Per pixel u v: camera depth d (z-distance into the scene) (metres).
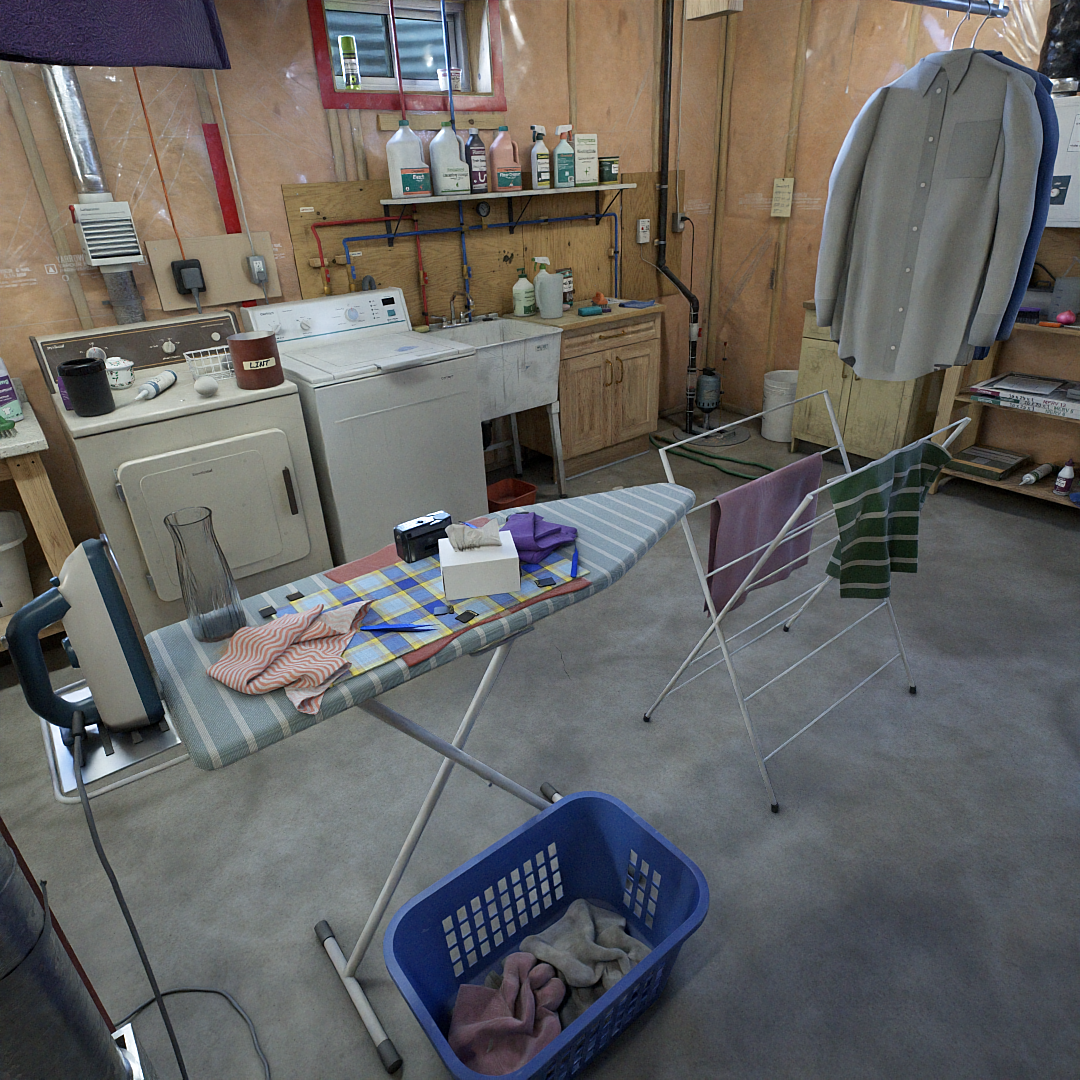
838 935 1.552
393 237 3.254
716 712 2.204
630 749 2.081
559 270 3.818
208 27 0.771
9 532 2.645
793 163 4.031
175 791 2.021
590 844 1.617
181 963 1.567
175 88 2.625
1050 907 1.586
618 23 3.659
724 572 1.955
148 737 0.953
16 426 2.367
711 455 4.123
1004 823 1.790
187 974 1.545
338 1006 1.469
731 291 4.614
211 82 2.695
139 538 2.273
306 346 2.953
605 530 1.402
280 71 2.813
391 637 1.101
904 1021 1.391
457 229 3.422
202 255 2.846
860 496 1.626
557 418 3.538
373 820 1.894
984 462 3.401
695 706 2.234
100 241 2.530
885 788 1.907
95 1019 0.910
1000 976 1.458
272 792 2.000
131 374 2.489
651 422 4.103
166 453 2.246
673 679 2.010
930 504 3.442
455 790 1.974
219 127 2.771
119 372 2.450
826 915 1.594
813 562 2.999
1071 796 1.854
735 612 2.692
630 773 1.998
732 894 1.652
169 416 2.231
